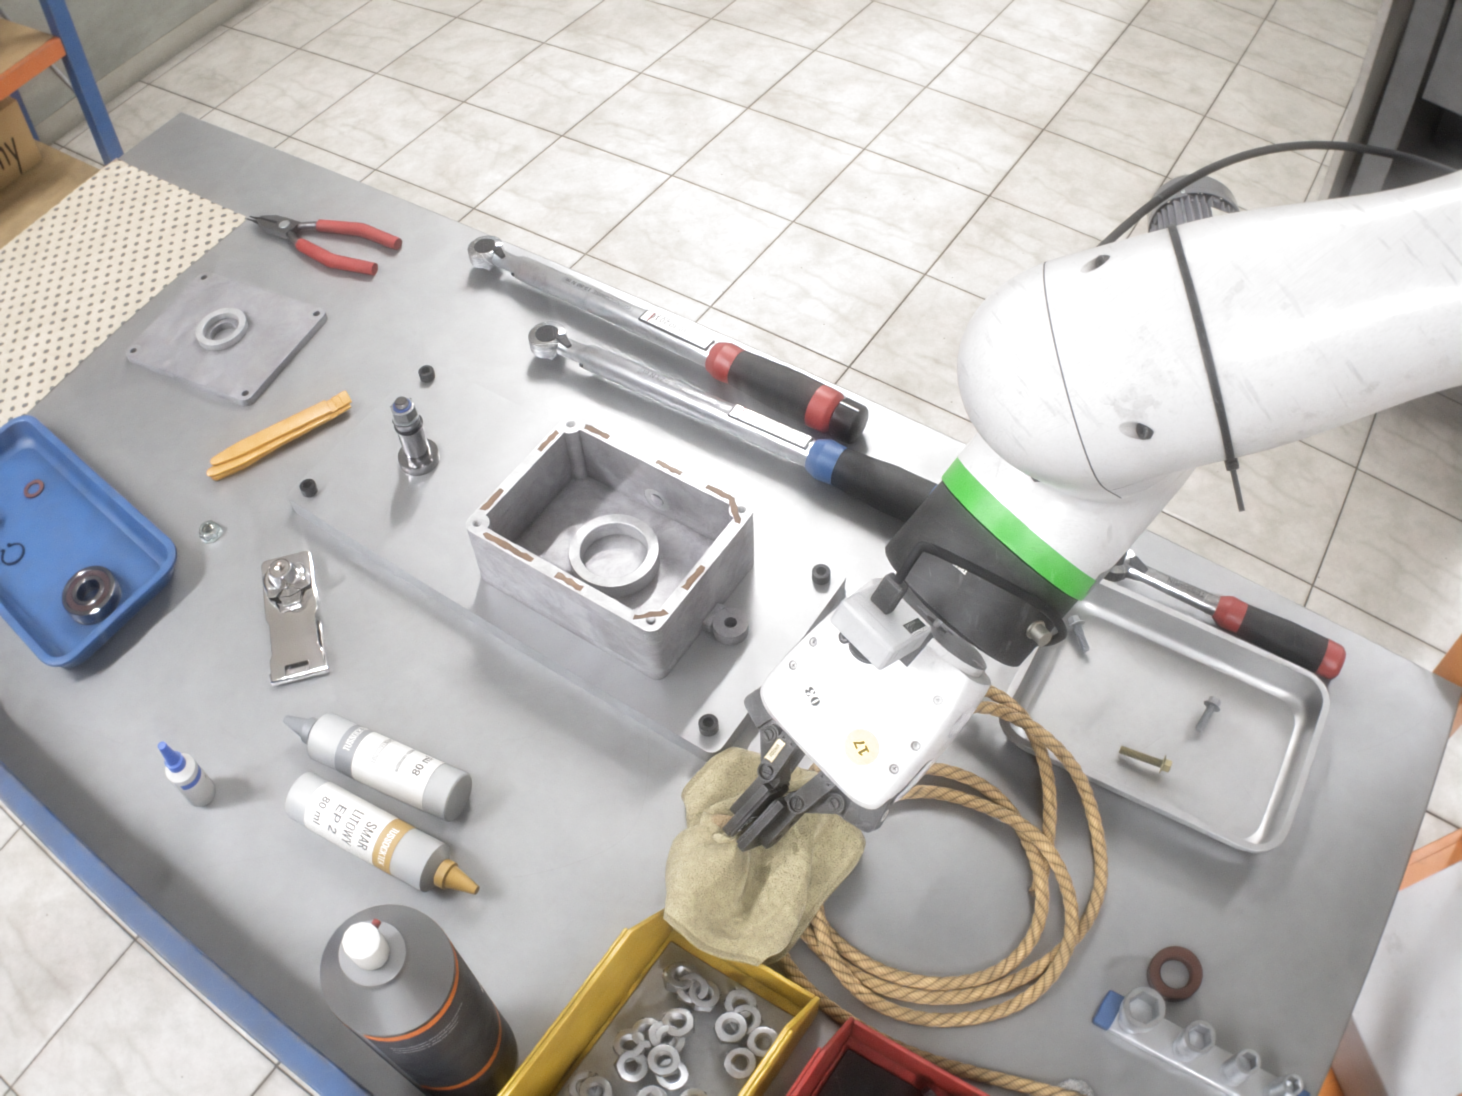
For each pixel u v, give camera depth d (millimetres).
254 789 814
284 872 778
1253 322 464
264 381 1033
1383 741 797
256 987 730
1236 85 2812
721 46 2932
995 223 2495
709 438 983
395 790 786
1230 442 493
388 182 2661
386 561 907
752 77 2842
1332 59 2901
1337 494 2051
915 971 727
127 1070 1537
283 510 958
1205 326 472
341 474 956
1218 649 834
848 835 762
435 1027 555
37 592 915
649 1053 677
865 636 600
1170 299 479
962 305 2352
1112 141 2665
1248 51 2911
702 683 835
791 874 737
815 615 863
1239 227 480
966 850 772
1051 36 2938
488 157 2695
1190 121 2715
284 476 979
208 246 1161
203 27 3130
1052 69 2845
